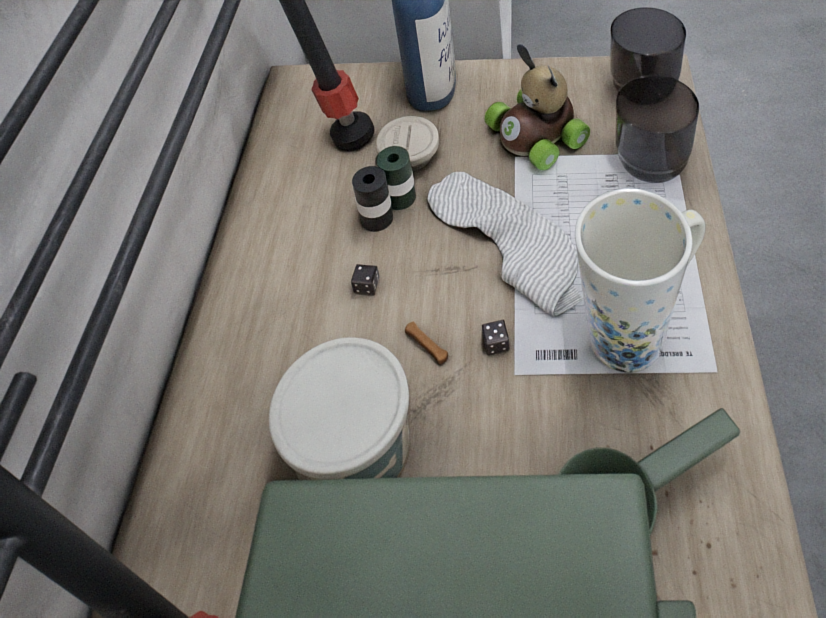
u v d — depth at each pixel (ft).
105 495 2.158
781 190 5.579
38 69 1.553
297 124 3.207
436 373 2.452
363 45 3.951
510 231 2.759
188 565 2.119
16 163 1.819
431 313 2.594
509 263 2.661
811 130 5.960
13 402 1.319
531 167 3.002
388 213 2.812
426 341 2.498
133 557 2.138
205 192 2.808
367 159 3.063
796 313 4.923
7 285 1.783
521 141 2.971
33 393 1.867
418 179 2.985
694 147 3.048
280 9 3.663
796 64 6.463
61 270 1.977
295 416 2.132
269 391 2.435
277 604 1.460
